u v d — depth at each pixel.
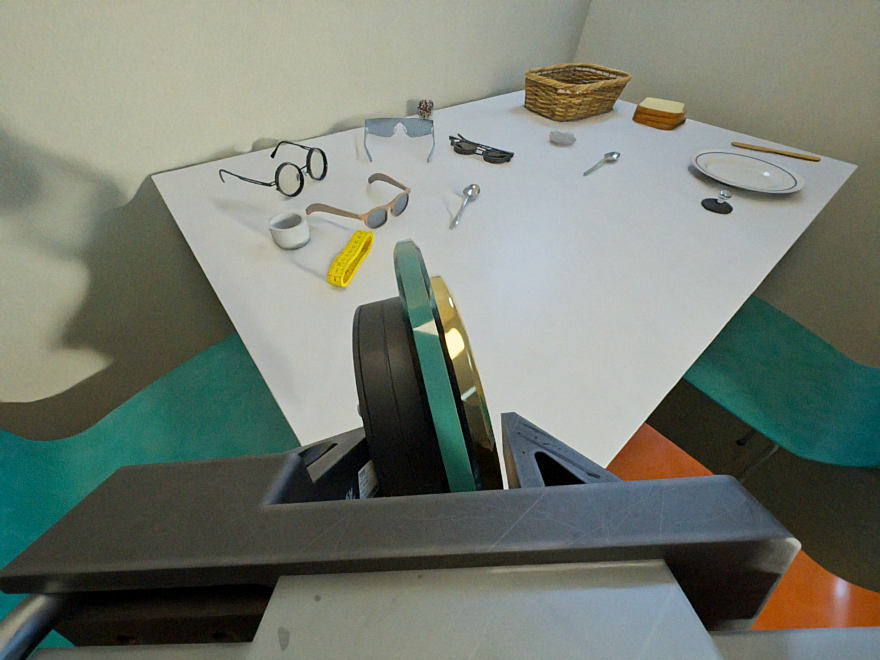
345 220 0.484
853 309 0.845
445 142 0.693
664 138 0.746
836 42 0.679
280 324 0.348
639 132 0.767
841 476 0.986
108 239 0.591
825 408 0.643
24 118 0.451
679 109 0.776
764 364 0.703
